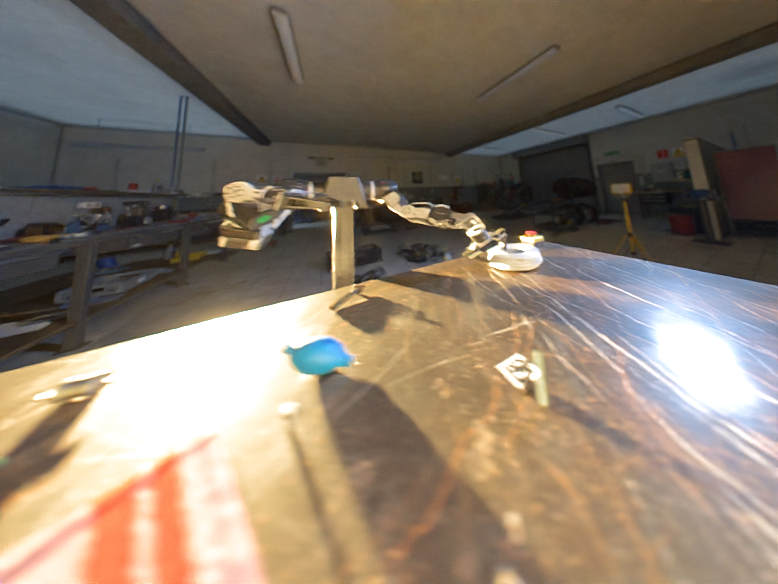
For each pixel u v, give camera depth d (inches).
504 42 94.08
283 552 5.69
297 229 242.52
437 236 164.71
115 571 4.98
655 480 6.73
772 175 112.82
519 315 15.95
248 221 18.09
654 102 171.55
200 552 5.21
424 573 5.27
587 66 115.85
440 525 6.02
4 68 95.66
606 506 6.23
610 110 185.02
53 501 6.90
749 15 85.20
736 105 169.31
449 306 17.68
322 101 142.46
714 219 118.99
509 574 4.83
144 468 7.66
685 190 122.08
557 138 279.40
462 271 25.43
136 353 13.75
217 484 6.49
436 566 5.36
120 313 66.80
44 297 66.24
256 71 106.50
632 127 227.57
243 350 13.56
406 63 105.75
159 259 107.53
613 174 248.19
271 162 224.91
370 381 10.84
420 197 295.55
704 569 5.15
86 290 52.78
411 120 186.58
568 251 31.44
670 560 5.29
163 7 70.01
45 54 88.36
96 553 5.26
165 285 88.81
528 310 16.55
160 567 5.01
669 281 20.32
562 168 294.28
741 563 5.20
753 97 162.51
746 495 6.32
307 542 5.83
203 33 81.38
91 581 4.86
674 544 5.52
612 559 5.34
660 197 194.03
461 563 5.39
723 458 7.19
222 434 8.67
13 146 137.52
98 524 5.74
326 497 6.70
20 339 44.70
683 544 5.52
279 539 5.91
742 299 16.68
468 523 6.04
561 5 76.42
